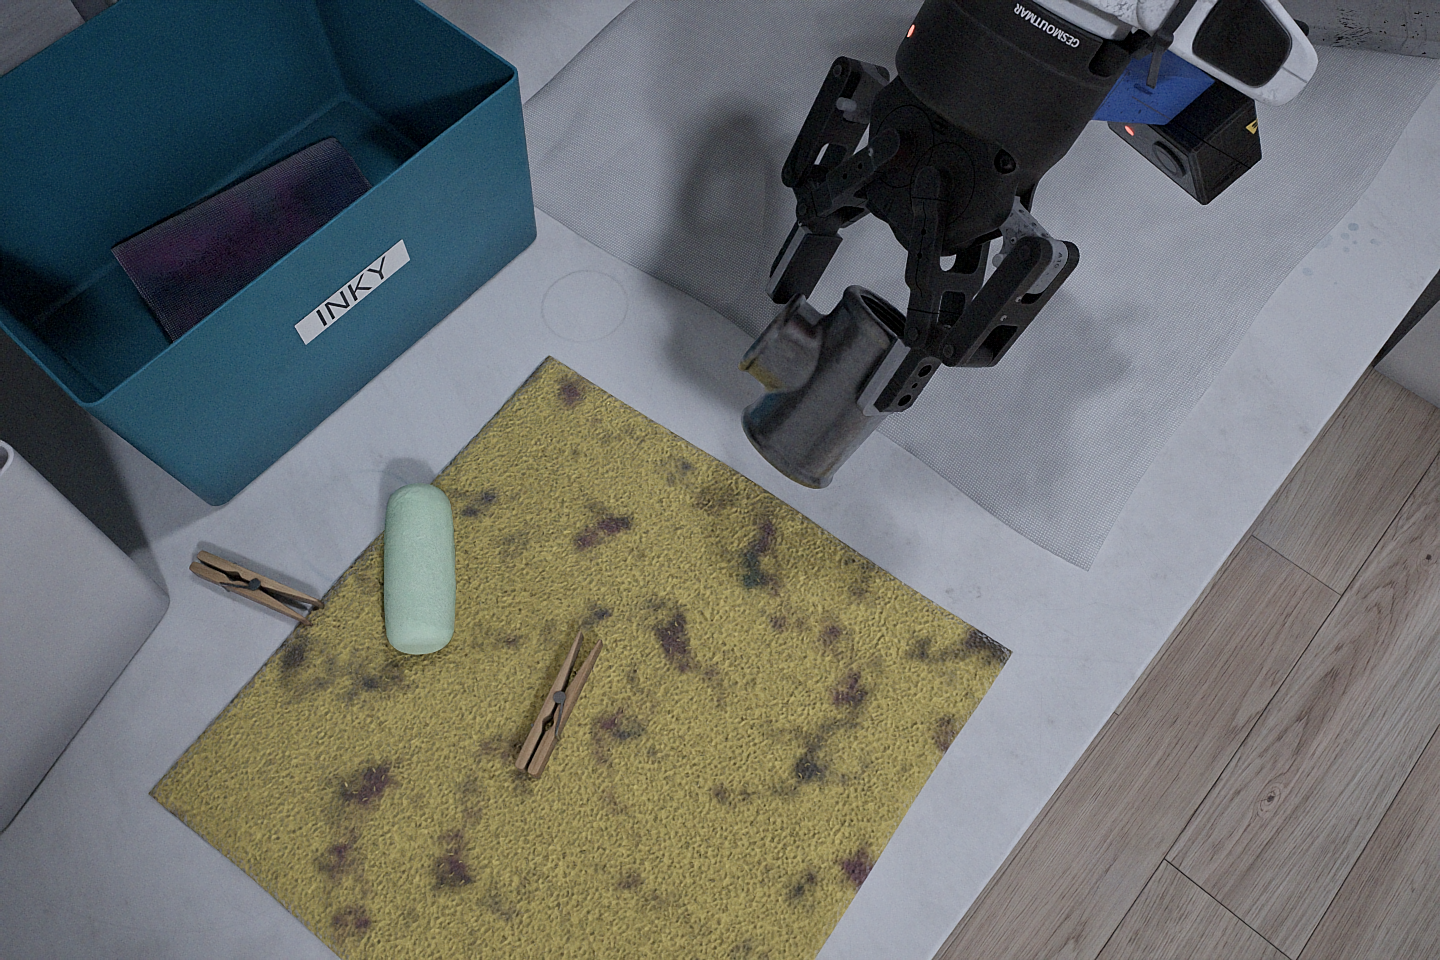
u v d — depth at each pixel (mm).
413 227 567
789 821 518
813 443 485
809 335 479
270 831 519
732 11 753
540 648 557
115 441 615
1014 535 582
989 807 522
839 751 532
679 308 649
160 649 562
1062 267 402
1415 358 1624
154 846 520
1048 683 547
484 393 625
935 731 535
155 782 533
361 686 550
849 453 497
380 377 631
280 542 587
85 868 516
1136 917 1355
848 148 484
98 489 602
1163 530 582
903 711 540
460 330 644
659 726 539
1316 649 1498
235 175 694
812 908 501
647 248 666
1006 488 593
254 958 498
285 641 560
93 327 646
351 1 631
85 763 537
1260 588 1538
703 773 529
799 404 481
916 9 752
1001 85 380
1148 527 583
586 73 730
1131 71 432
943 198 417
